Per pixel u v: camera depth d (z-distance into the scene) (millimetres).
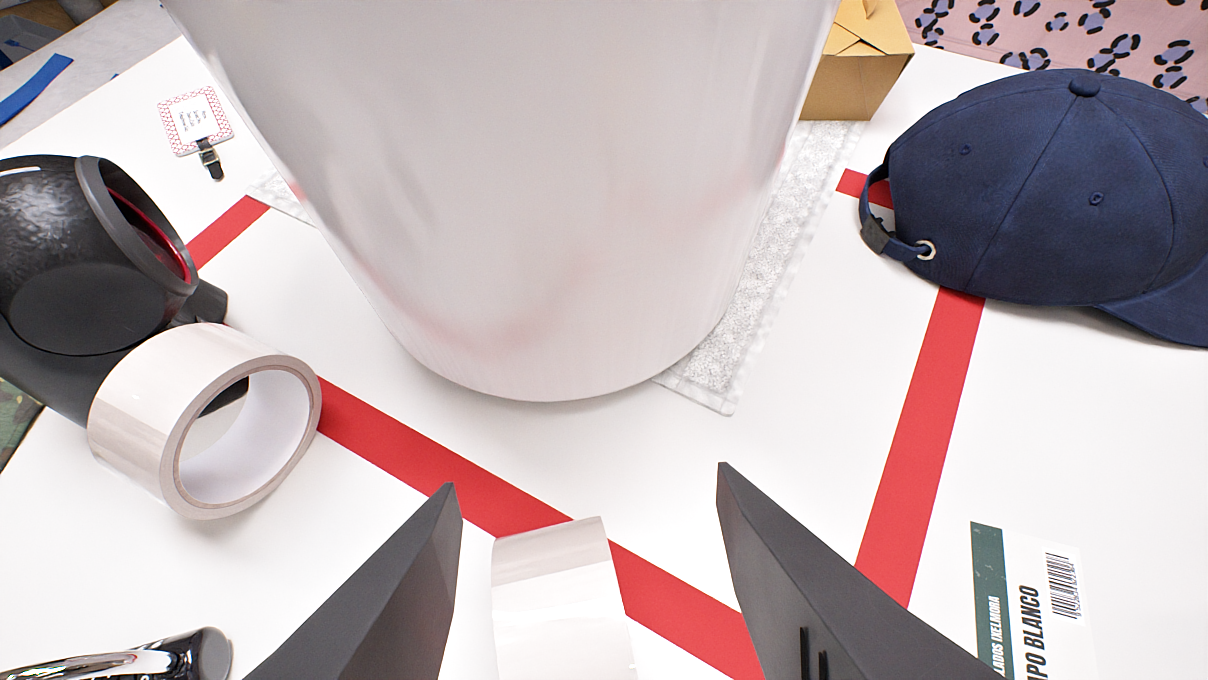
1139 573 292
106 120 513
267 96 173
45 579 306
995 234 343
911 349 365
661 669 276
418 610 79
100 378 297
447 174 178
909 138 377
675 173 195
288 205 444
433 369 336
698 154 193
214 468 319
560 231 202
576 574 214
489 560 304
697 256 250
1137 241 317
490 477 328
